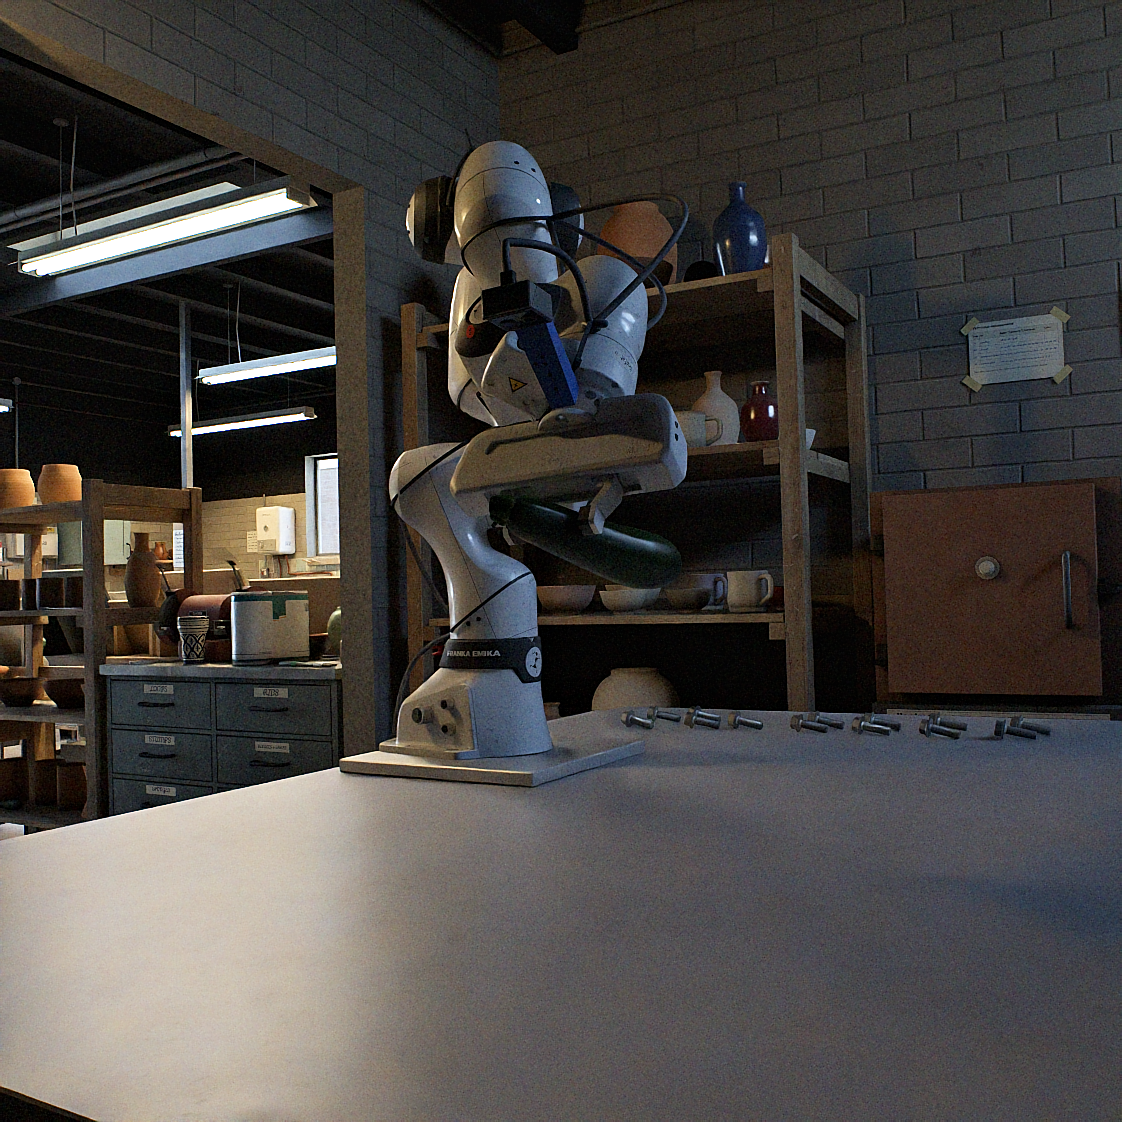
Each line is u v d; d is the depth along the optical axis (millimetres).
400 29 2897
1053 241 2563
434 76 3027
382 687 2734
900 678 2147
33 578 3993
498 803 1115
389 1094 466
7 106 4398
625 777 1250
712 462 2517
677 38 3037
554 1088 468
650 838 939
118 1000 584
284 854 915
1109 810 991
